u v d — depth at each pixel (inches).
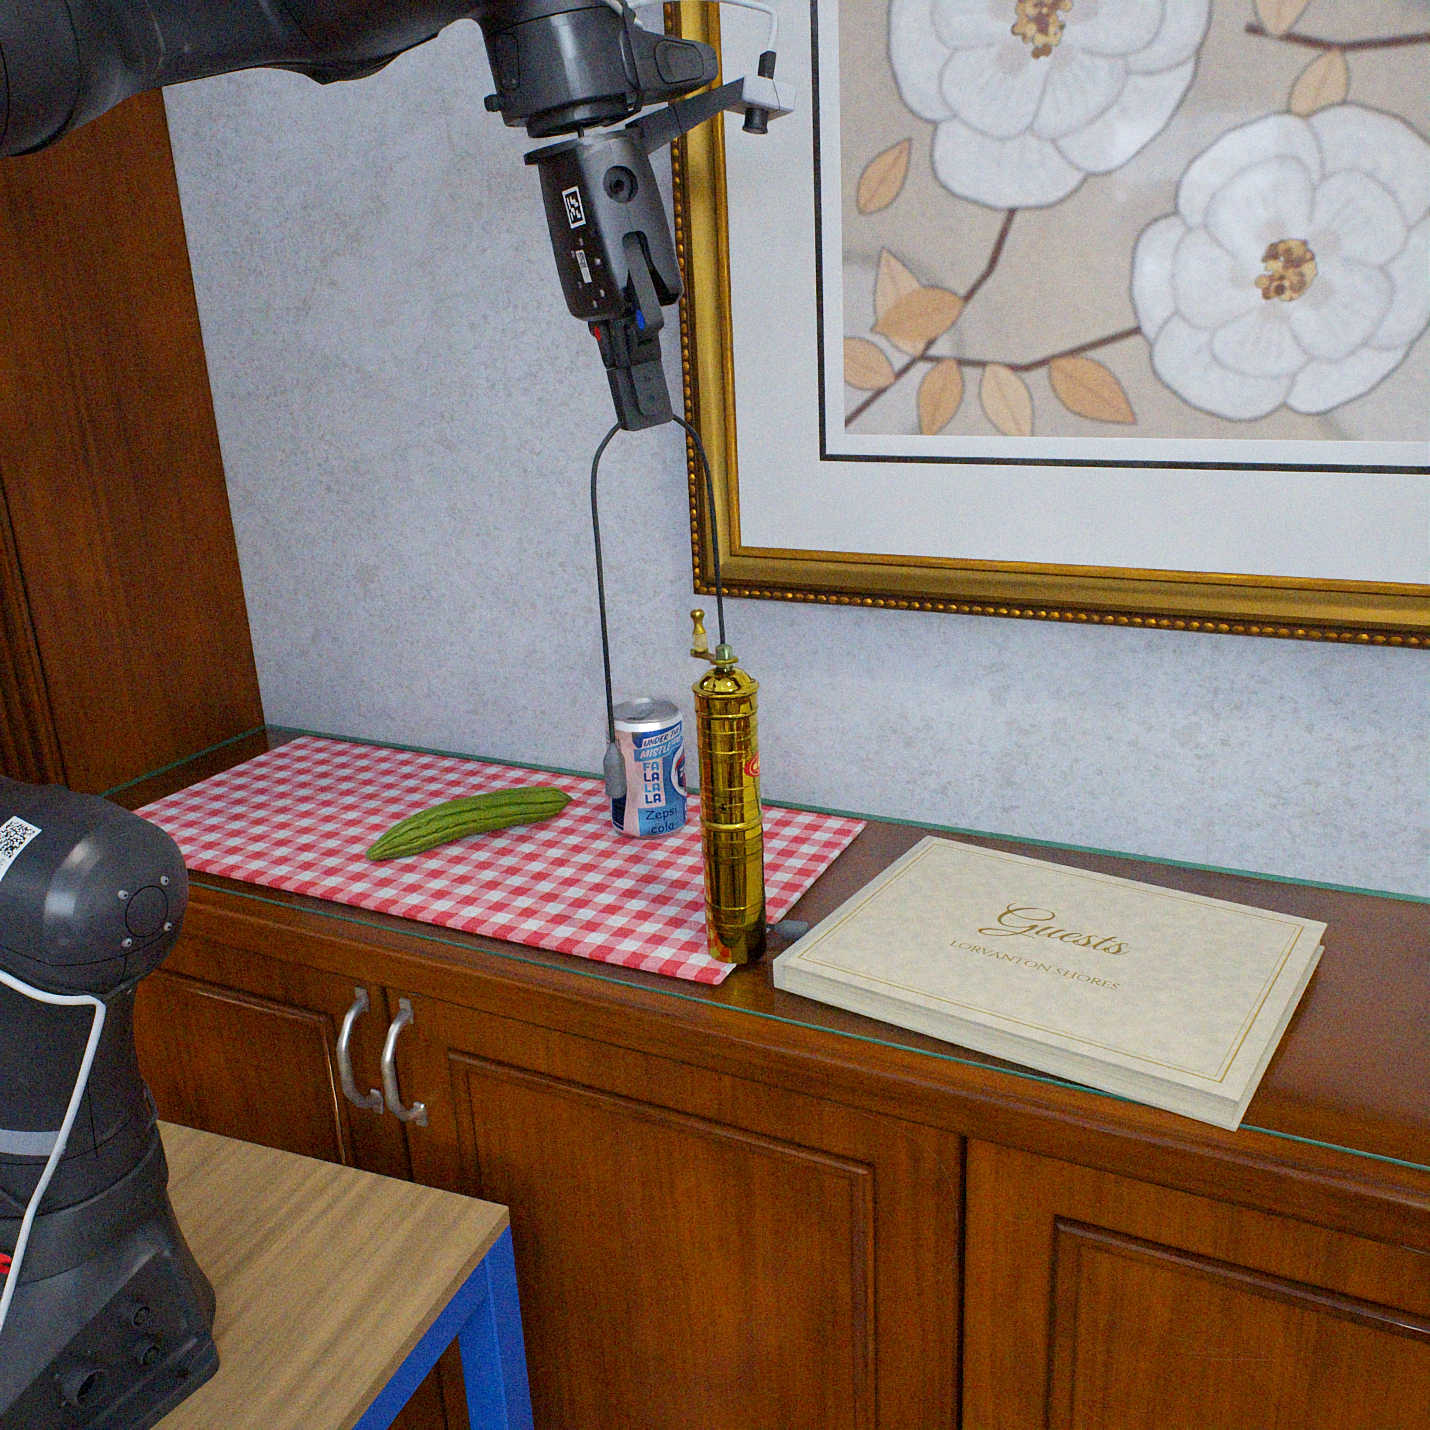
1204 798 41.93
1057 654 42.71
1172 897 38.58
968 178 38.70
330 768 54.25
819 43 39.44
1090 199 37.36
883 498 42.80
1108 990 33.87
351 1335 33.03
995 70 37.48
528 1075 39.24
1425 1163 28.54
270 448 55.72
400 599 54.93
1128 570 39.74
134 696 54.30
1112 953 35.65
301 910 42.29
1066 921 37.48
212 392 56.27
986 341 39.88
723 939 37.19
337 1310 33.87
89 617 52.01
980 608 41.86
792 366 42.86
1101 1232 31.79
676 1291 39.40
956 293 39.86
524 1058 39.38
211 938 43.07
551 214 31.96
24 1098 28.69
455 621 53.92
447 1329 34.89
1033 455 40.23
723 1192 37.30
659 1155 38.02
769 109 32.39
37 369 48.94
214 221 53.39
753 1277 37.76
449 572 53.29
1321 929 36.37
